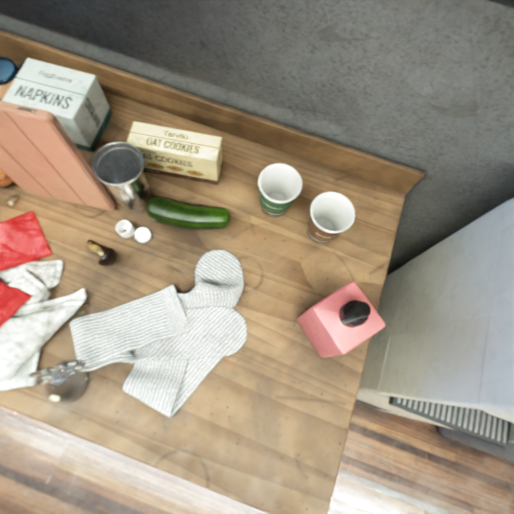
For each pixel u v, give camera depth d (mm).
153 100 721
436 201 718
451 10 402
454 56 446
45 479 1291
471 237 632
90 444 1334
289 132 665
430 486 1350
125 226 652
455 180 645
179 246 652
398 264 1042
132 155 593
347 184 712
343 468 1354
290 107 623
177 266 640
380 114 569
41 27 659
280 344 607
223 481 539
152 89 690
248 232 668
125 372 580
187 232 662
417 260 829
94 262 634
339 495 1325
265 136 700
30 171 574
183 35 563
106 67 685
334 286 644
